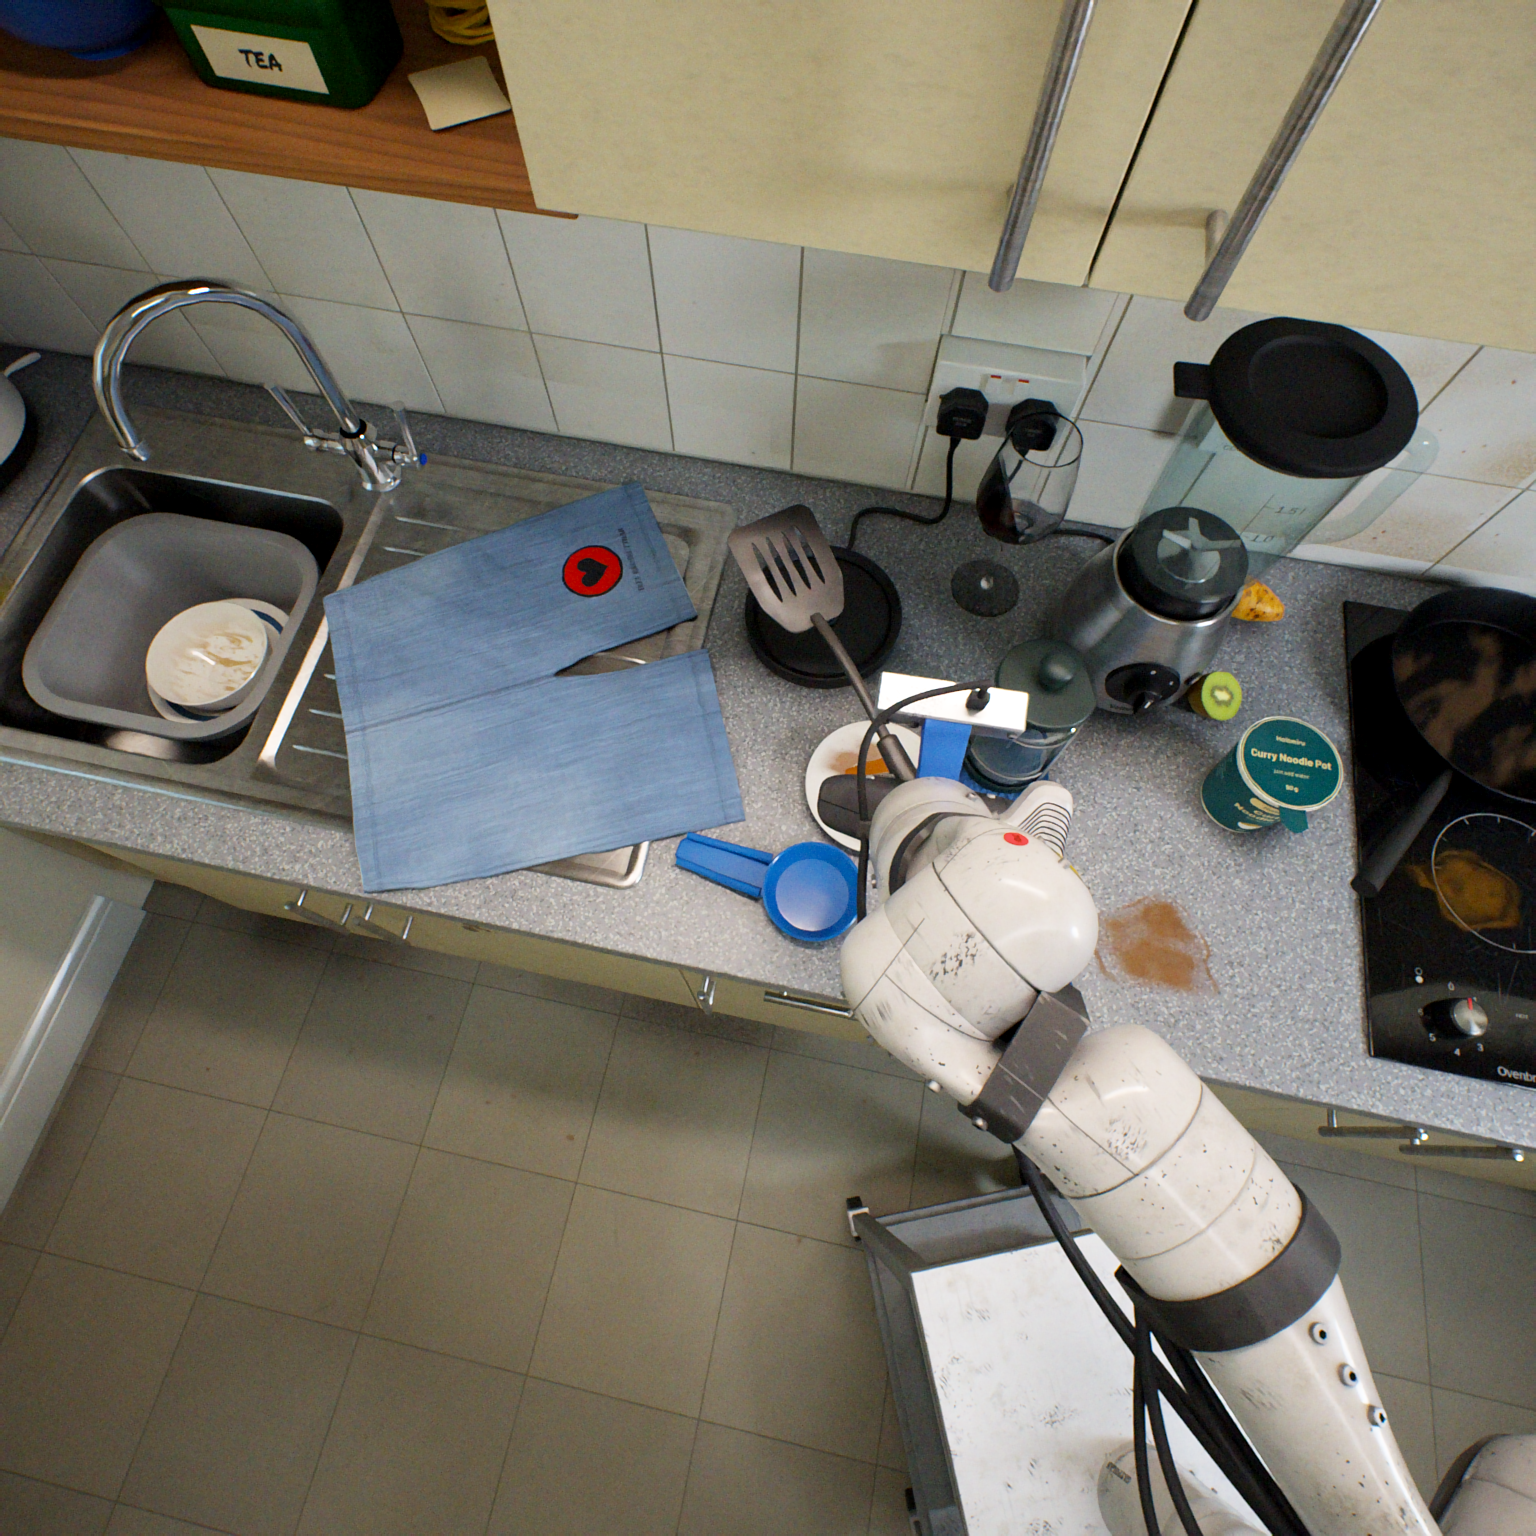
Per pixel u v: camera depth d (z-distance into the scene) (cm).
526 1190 160.8
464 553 105.0
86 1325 152.7
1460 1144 115.9
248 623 115.2
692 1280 155.3
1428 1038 83.4
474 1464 145.2
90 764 94.4
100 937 169.8
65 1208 159.7
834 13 36.4
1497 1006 84.5
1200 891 89.3
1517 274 40.2
